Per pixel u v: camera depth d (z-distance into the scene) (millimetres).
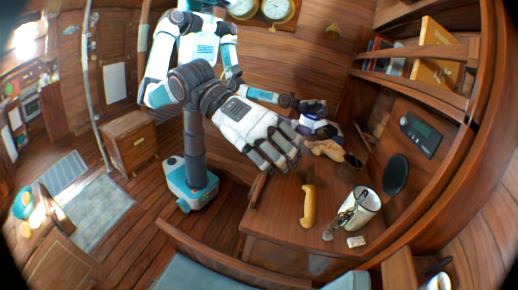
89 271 240
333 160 592
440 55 149
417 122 309
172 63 2863
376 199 321
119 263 568
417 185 265
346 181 481
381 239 224
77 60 1088
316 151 582
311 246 281
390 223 316
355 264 280
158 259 738
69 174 851
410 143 336
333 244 288
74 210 631
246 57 992
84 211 697
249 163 1391
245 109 236
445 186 137
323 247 280
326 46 826
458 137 111
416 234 164
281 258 331
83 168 1022
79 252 225
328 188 448
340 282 242
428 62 228
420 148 281
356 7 644
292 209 363
